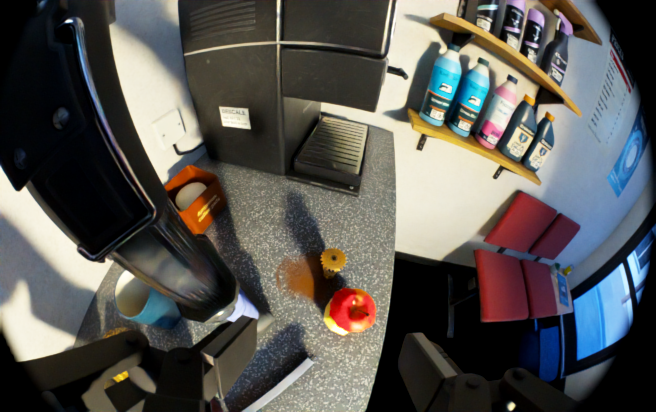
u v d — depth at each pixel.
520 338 0.675
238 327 0.063
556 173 0.436
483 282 0.692
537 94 0.320
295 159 0.430
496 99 0.373
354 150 0.464
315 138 0.491
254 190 0.413
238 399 0.151
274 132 0.357
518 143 0.406
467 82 0.391
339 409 0.153
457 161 0.668
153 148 0.325
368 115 0.679
